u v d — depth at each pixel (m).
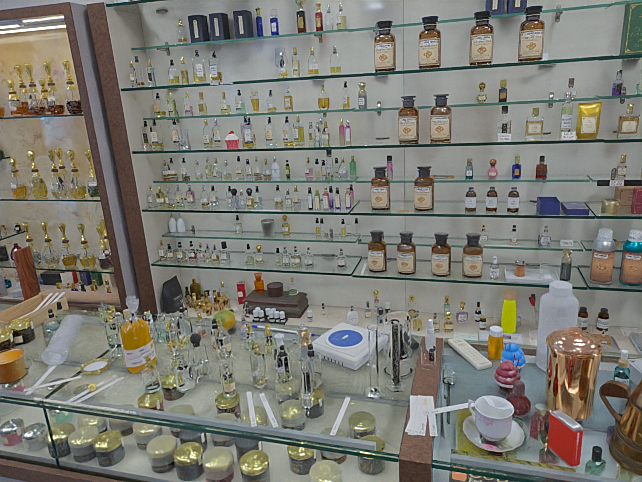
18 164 3.020
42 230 3.124
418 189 2.183
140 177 2.560
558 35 2.050
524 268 2.195
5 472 1.522
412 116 2.100
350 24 2.260
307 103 2.423
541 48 1.893
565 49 2.058
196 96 2.574
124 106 2.430
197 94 2.569
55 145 2.903
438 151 2.318
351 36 2.274
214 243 2.810
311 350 1.361
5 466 1.513
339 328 1.612
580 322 2.307
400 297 2.591
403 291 2.576
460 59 2.177
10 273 3.311
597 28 2.007
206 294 2.828
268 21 2.358
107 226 2.577
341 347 1.489
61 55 2.715
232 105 2.534
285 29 2.347
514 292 2.283
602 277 2.063
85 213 2.991
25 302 1.962
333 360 1.485
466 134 2.262
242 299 2.802
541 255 2.329
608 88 2.057
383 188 2.225
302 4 2.210
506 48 2.116
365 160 2.427
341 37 2.288
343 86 2.259
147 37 2.553
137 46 2.512
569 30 2.035
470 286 2.469
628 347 2.155
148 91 2.605
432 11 2.152
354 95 2.349
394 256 2.533
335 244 2.604
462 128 2.259
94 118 2.423
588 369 1.148
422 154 2.342
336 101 2.381
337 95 2.371
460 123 2.255
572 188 2.207
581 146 2.147
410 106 2.106
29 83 2.826
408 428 1.196
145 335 1.499
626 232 2.200
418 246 2.482
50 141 2.905
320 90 2.387
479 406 1.171
